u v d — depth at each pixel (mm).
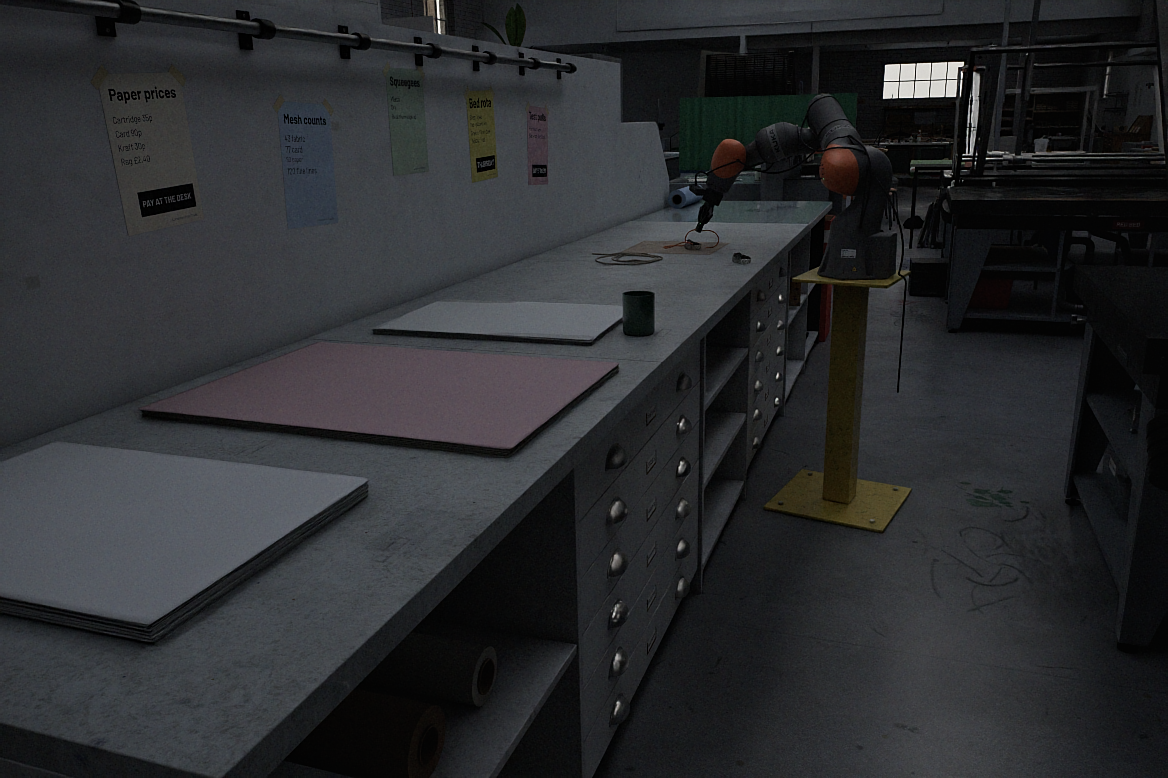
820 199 7839
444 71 2908
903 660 2488
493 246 3339
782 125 3531
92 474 1361
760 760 2114
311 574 1101
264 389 1823
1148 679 2382
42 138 1599
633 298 2248
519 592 1764
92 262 1714
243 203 2086
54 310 1646
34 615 1003
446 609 1834
